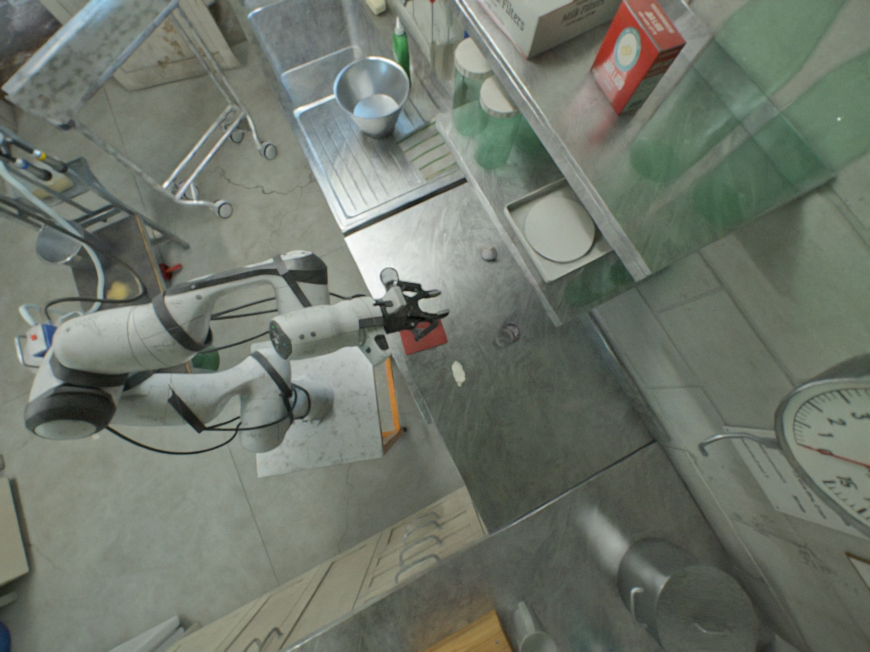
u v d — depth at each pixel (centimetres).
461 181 123.0
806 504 64.0
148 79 233.4
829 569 66.0
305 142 124.7
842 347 47.5
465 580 93.1
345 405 112.1
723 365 68.0
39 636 167.0
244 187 222.1
